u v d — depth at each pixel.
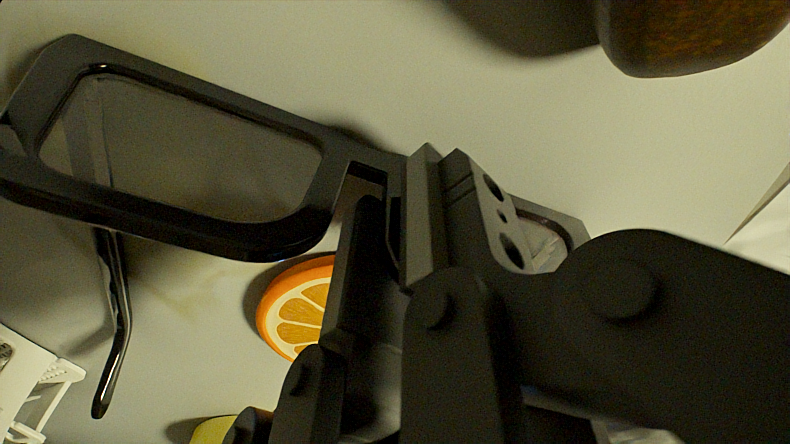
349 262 0.067
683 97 0.083
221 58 0.077
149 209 0.052
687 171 0.096
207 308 0.134
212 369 0.165
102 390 0.130
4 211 0.103
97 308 0.134
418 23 0.072
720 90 0.082
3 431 0.126
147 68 0.073
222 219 0.055
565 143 0.090
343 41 0.075
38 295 0.129
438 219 0.056
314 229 0.061
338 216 0.105
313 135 0.080
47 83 0.060
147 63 0.074
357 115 0.085
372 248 0.073
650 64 0.058
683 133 0.089
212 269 0.120
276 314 0.125
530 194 0.100
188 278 0.123
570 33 0.074
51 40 0.074
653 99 0.083
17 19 0.070
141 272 0.121
